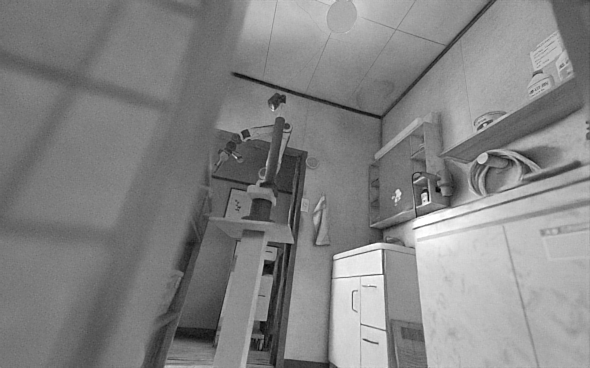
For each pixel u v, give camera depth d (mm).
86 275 164
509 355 799
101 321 158
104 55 220
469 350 911
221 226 1179
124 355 184
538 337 743
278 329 1954
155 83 222
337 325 1855
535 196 815
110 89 211
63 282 160
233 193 3417
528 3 1594
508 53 1627
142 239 178
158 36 240
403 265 1499
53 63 206
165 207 189
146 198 187
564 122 1266
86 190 180
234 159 3609
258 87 2650
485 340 868
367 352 1461
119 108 206
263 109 2569
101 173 186
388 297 1408
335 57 2326
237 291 1072
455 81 1979
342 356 1711
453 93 1966
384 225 2291
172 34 244
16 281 156
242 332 1014
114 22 237
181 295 1188
